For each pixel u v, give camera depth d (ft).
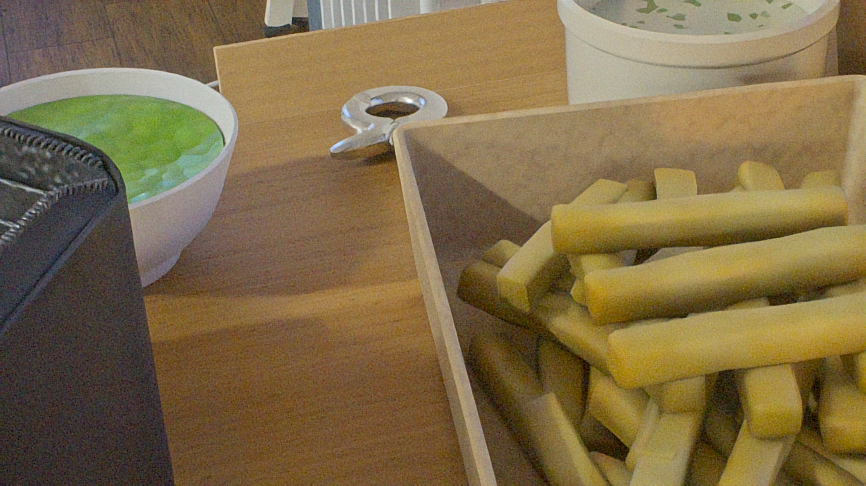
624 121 1.530
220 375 1.434
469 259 1.558
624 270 1.224
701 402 1.177
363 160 1.753
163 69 7.524
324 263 1.582
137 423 1.108
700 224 1.293
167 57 7.631
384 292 1.534
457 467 1.314
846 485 1.155
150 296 1.546
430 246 1.322
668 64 1.618
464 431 1.178
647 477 1.122
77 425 1.021
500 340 1.381
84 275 1.011
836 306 1.172
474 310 1.485
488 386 1.357
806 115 1.554
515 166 1.534
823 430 1.166
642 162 1.551
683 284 1.215
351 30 4.642
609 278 1.215
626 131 1.535
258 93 4.634
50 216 1.013
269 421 1.376
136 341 1.095
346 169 1.738
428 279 1.303
